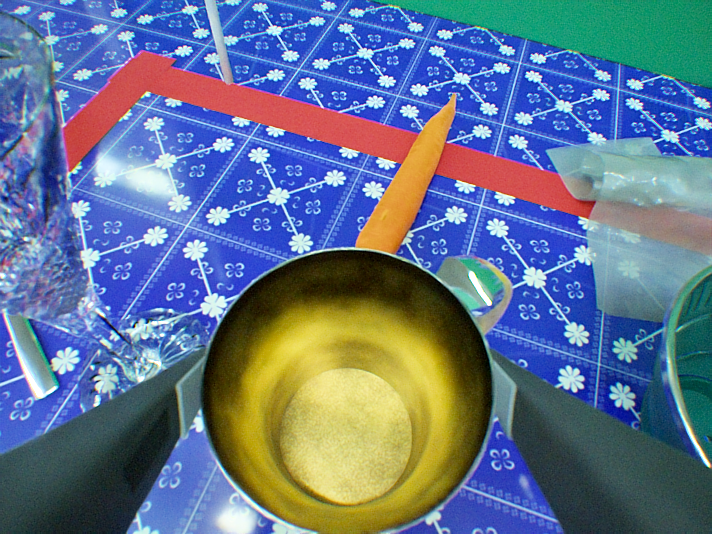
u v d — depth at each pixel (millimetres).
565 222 313
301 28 419
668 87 402
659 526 66
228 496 215
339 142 343
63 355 247
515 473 227
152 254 283
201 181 316
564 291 284
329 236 297
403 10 444
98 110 349
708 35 371
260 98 365
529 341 265
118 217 297
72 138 332
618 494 75
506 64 406
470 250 297
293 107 361
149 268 278
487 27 433
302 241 294
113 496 85
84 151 326
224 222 299
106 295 267
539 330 269
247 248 289
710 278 199
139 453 95
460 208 315
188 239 291
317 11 436
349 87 377
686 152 358
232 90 368
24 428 226
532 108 376
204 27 414
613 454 84
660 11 370
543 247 301
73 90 360
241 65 386
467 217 311
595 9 387
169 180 316
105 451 85
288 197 313
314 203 311
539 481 105
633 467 79
